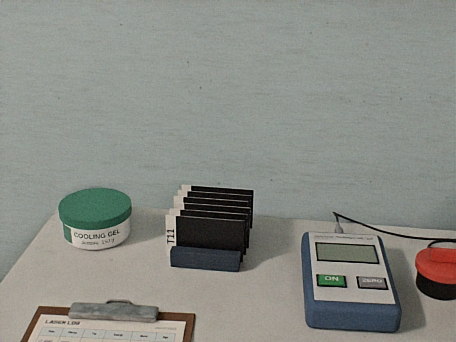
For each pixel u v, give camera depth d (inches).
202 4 30.26
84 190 32.27
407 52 30.13
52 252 30.17
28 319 25.68
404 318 26.31
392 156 32.45
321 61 30.78
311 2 29.65
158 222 32.96
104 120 33.41
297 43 30.54
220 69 31.53
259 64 31.20
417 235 32.38
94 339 24.44
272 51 30.85
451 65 30.15
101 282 28.09
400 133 31.88
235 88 31.86
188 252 28.86
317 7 29.72
